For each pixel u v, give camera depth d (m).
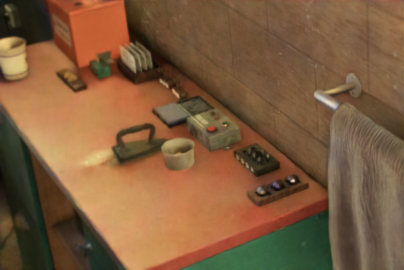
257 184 2.205
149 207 2.140
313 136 2.166
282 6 2.115
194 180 2.234
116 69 2.808
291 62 2.155
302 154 2.242
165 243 2.013
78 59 2.816
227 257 2.045
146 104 2.596
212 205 2.135
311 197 2.146
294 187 2.158
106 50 2.856
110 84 2.719
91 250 2.269
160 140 2.376
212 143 2.342
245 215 2.094
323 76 2.043
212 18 2.473
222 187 2.201
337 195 1.885
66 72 2.738
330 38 1.970
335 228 1.922
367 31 1.838
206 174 2.255
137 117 2.531
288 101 2.226
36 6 4.088
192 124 2.401
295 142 2.256
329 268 2.232
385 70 1.822
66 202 2.814
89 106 2.601
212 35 2.505
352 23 1.878
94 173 2.283
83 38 2.800
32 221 2.871
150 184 2.227
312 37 2.036
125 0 3.037
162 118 2.494
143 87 2.692
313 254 2.186
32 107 2.612
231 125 2.380
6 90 2.715
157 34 2.870
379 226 1.822
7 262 3.466
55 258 2.866
